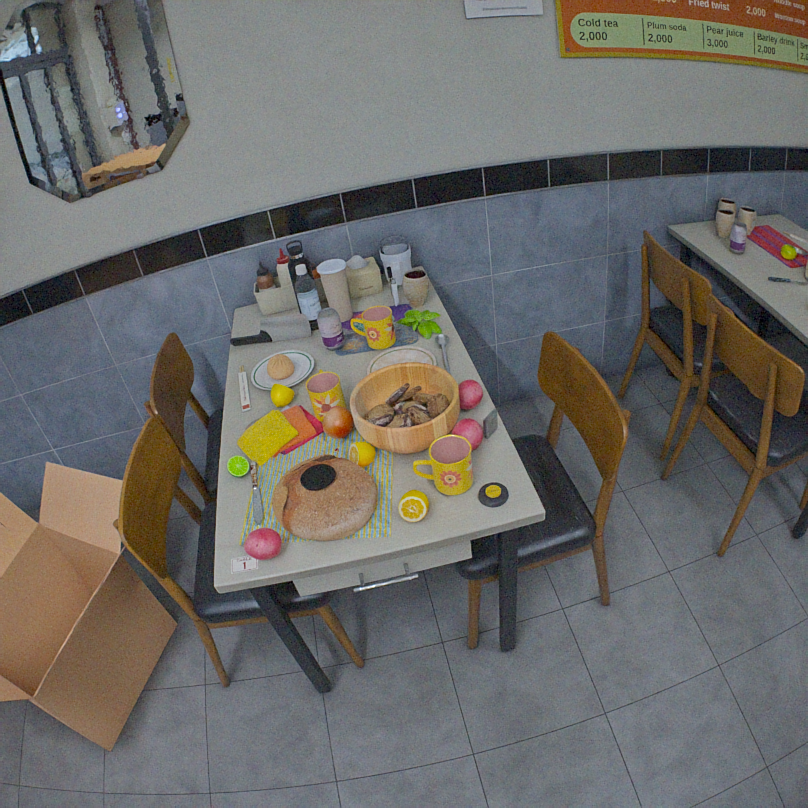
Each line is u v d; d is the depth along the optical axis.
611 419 1.296
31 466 2.272
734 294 2.446
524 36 1.622
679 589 1.712
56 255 1.759
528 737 1.428
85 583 1.958
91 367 2.056
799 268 1.793
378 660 1.702
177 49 1.447
